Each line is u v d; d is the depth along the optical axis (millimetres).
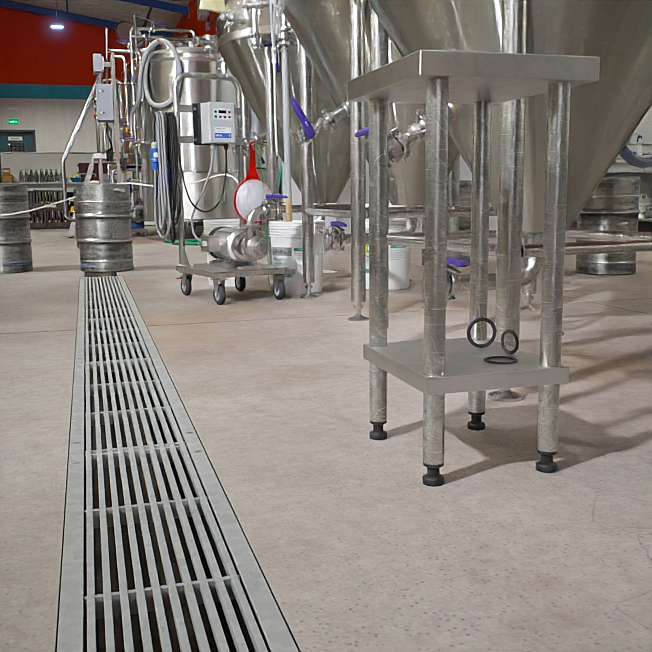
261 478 1501
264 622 996
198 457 1625
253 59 4523
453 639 953
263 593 1068
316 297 4099
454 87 1455
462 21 2066
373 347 1691
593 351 2651
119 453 1656
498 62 1333
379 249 1660
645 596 1048
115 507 1369
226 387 2214
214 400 2075
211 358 2610
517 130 1935
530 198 2310
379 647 938
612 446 1665
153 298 4154
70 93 19846
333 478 1496
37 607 1038
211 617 1009
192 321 3381
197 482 1484
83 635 1006
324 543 1219
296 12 3447
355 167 3248
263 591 1073
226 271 3843
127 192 5644
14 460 1620
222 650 935
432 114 1349
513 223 1970
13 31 19291
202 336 3018
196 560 1167
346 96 3521
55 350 2777
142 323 3343
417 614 1010
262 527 1280
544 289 1468
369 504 1369
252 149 4309
